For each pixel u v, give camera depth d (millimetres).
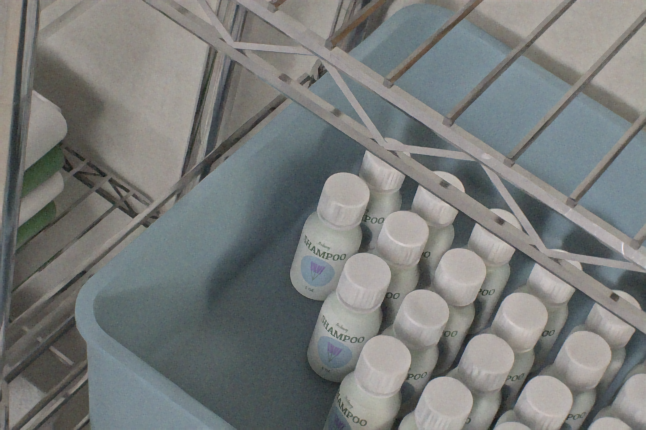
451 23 512
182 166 1137
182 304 837
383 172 852
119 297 763
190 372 840
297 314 878
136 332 803
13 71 619
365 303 805
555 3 906
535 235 491
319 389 850
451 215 852
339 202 829
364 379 776
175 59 1126
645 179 889
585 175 910
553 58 930
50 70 1219
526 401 775
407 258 828
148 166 1216
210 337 856
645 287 927
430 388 766
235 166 806
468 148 484
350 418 793
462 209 500
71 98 1223
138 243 762
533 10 918
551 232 946
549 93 895
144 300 791
